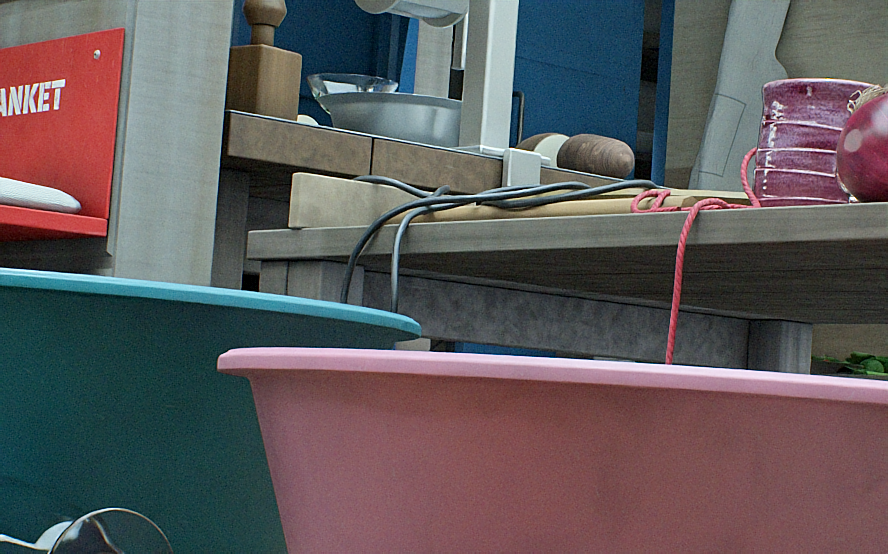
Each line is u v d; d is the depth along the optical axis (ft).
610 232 5.246
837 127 5.254
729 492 3.173
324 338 4.441
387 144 6.923
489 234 5.549
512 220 5.495
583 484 3.169
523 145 8.141
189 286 4.147
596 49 16.089
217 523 4.358
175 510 4.284
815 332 15.150
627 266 5.697
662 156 16.354
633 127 16.311
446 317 6.558
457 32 7.883
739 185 15.410
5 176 6.625
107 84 6.269
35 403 4.114
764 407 3.156
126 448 4.195
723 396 3.136
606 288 6.477
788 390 3.110
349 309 4.410
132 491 4.223
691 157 16.153
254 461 4.385
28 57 6.604
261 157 6.612
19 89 6.619
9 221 6.003
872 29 15.070
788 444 3.178
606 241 5.252
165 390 4.204
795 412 3.170
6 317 4.069
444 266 6.070
